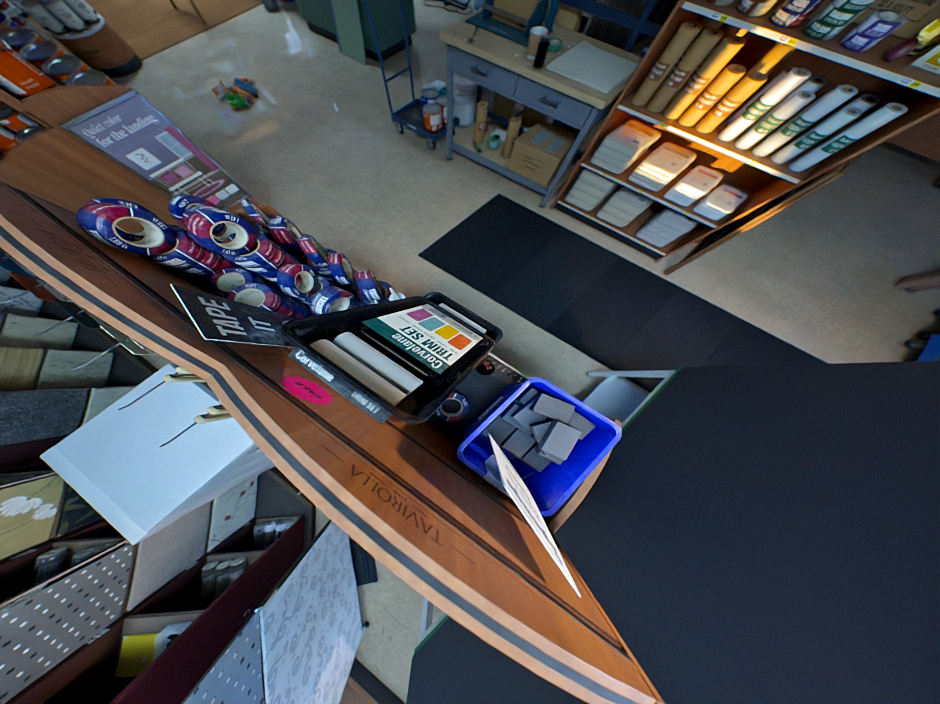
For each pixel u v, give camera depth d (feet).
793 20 2.977
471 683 2.105
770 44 3.795
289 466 0.945
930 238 6.979
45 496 3.077
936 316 6.377
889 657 1.054
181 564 3.542
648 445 2.861
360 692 4.215
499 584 0.939
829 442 1.765
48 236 1.312
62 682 2.404
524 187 7.465
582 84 4.455
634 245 6.810
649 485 2.450
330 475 0.925
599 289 6.569
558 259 6.805
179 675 2.576
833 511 1.491
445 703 2.119
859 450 1.626
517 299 6.499
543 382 2.015
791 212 7.214
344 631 3.921
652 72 3.973
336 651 3.643
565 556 1.567
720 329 6.277
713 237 5.847
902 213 7.198
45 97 3.031
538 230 7.048
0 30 3.550
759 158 4.089
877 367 1.932
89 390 4.592
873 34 2.787
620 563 2.063
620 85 4.447
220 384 1.144
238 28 9.429
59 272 1.138
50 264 1.143
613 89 4.421
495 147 7.037
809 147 4.148
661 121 4.306
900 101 3.603
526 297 6.514
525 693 1.800
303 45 9.167
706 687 1.301
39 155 3.306
